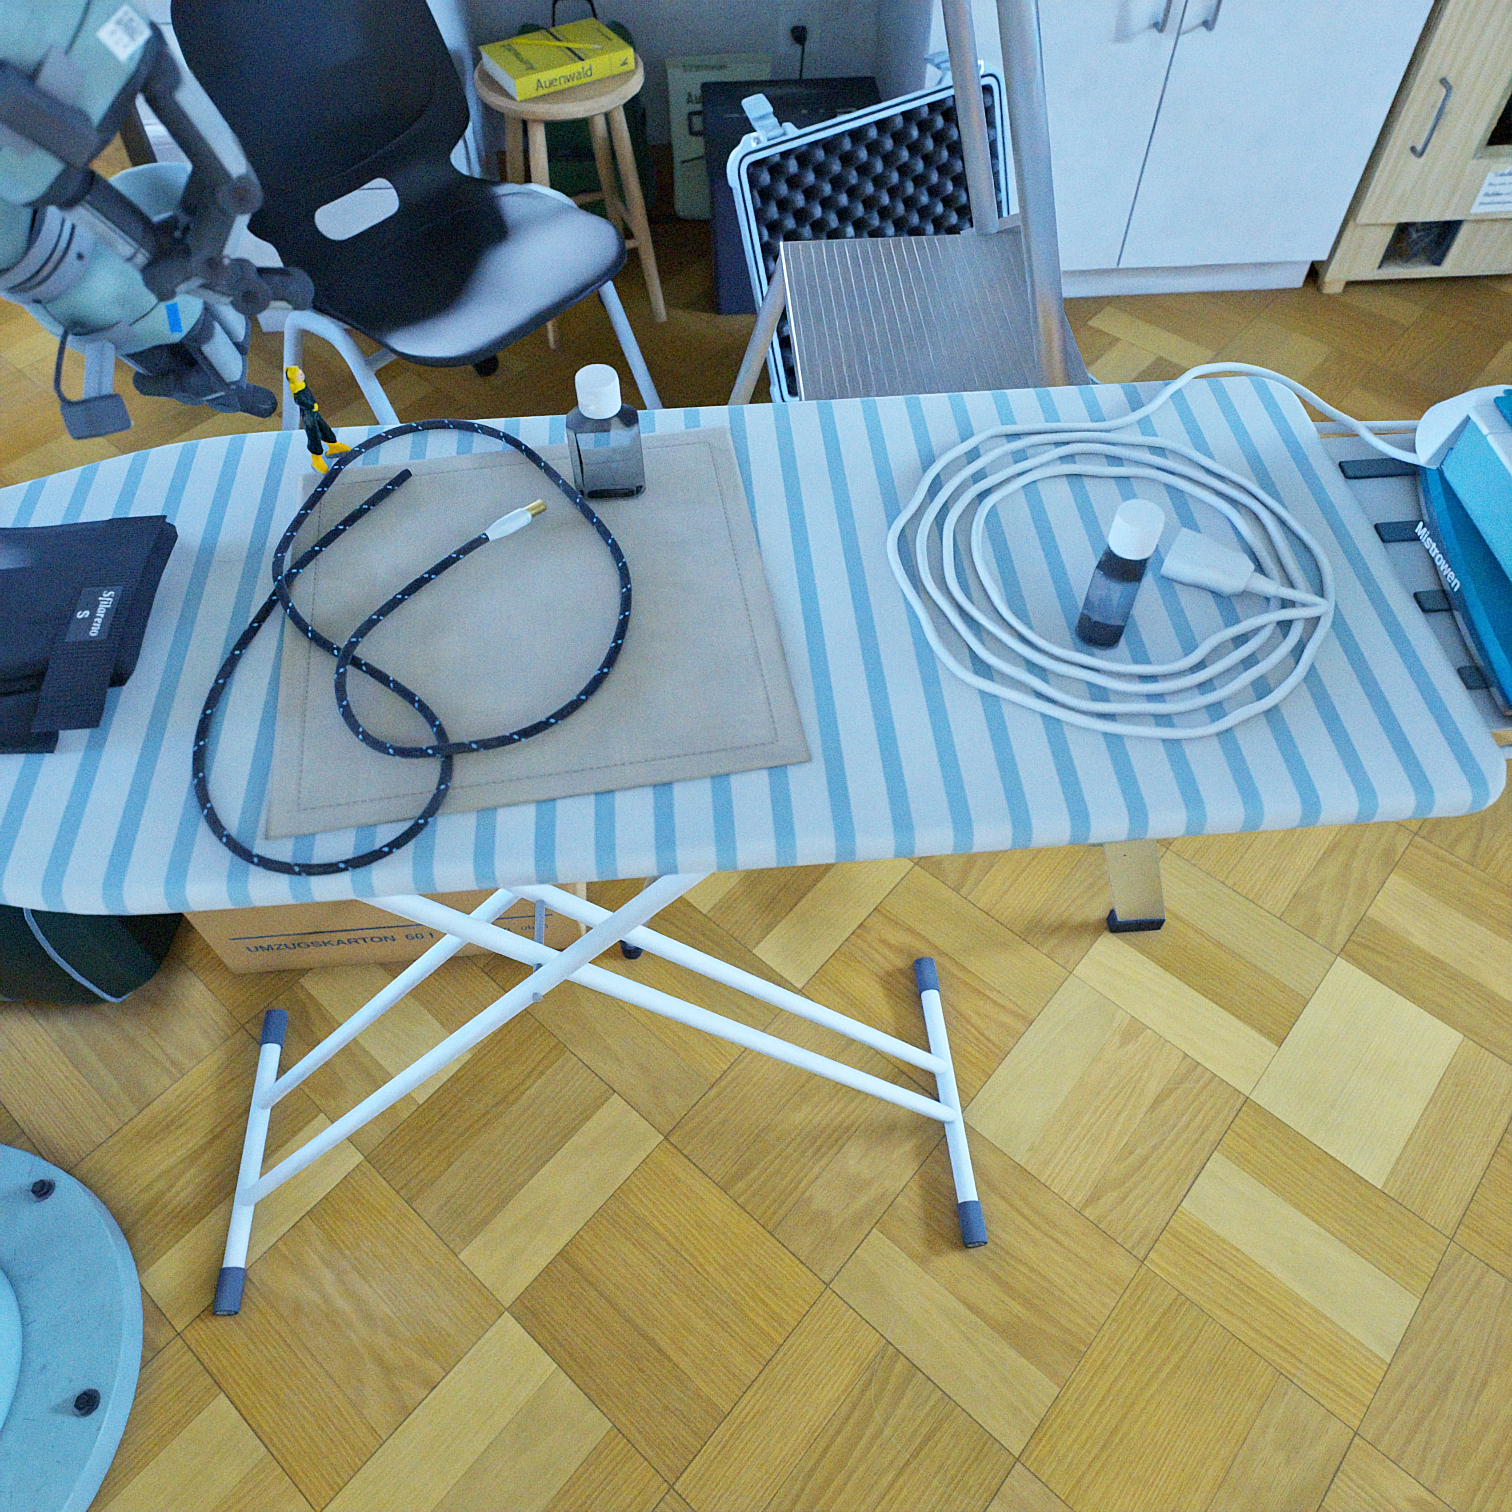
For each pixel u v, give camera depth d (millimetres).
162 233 499
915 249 1114
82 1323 1229
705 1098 1418
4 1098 1422
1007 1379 1236
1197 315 2383
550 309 1648
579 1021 1478
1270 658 642
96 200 463
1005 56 699
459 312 1633
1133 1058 1446
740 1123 1400
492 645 656
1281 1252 1310
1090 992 1498
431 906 887
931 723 624
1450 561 700
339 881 570
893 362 1009
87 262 543
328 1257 1312
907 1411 1219
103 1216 1300
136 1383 1235
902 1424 1212
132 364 639
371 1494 1177
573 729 620
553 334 2302
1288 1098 1415
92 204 463
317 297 1649
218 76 1527
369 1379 1239
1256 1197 1346
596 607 673
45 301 547
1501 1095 1416
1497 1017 1476
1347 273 2389
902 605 675
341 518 719
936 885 1593
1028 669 646
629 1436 1207
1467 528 700
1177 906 1572
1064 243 2272
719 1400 1226
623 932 872
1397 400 2216
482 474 742
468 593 680
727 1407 1222
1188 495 730
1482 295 2421
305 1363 1248
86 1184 1361
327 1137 1180
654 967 1522
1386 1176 1360
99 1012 1488
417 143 1798
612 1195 1351
